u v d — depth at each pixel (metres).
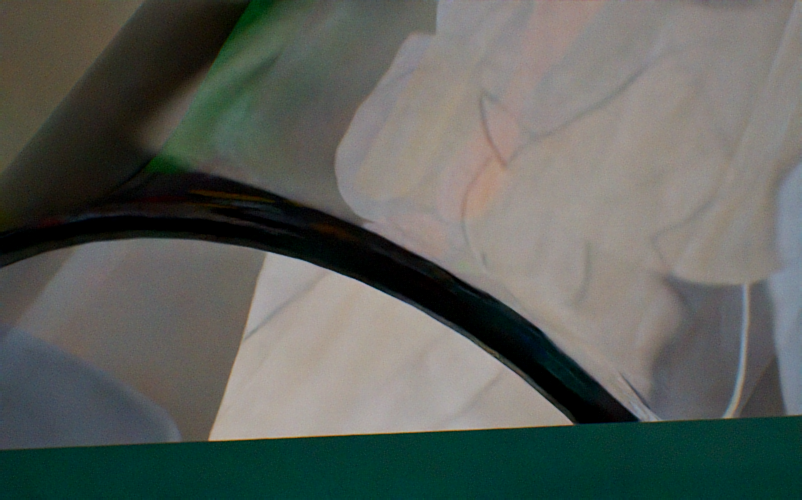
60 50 0.284
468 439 0.064
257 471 0.061
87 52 0.288
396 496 0.059
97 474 0.062
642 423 0.065
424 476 0.060
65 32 0.286
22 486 0.061
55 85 0.281
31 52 0.279
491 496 0.059
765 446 0.061
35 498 0.060
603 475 0.060
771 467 0.059
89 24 0.291
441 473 0.060
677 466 0.060
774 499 0.058
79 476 0.062
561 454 0.062
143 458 0.063
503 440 0.063
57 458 0.064
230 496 0.059
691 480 0.059
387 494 0.059
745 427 0.064
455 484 0.059
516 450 0.062
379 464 0.062
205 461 0.063
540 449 0.062
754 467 0.060
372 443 0.064
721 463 0.060
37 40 0.281
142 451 0.064
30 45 0.280
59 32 0.285
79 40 0.288
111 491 0.060
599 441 0.063
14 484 0.061
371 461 0.062
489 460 0.061
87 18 0.291
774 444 0.062
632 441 0.063
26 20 0.281
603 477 0.059
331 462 0.062
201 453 0.064
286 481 0.060
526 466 0.061
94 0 0.294
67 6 0.289
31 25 0.282
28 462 0.064
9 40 0.277
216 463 0.062
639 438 0.063
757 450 0.061
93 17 0.292
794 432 0.063
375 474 0.061
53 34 0.284
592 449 0.062
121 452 0.064
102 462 0.063
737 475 0.059
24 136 0.272
